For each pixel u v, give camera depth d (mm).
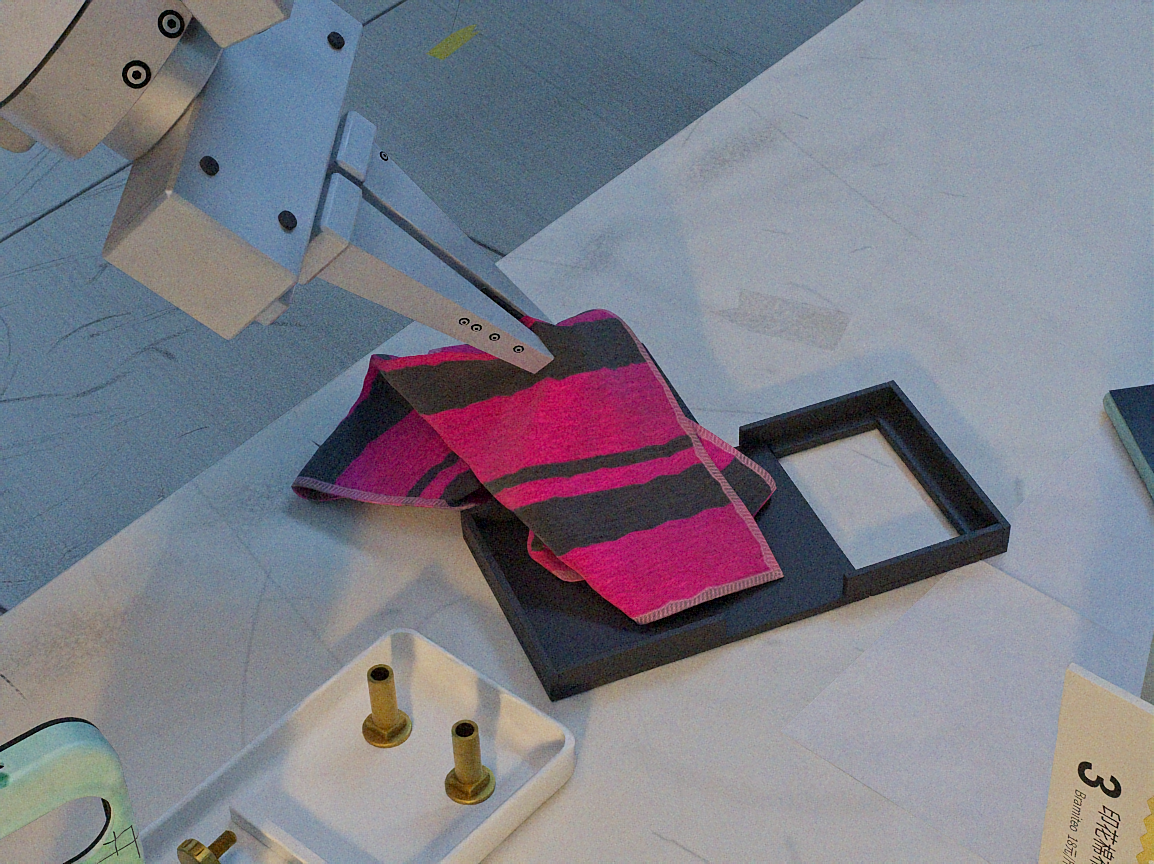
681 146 965
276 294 670
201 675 747
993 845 685
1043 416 830
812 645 749
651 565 756
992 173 944
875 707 728
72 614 770
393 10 2503
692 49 2425
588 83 2382
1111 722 578
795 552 775
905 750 714
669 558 757
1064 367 850
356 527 797
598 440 770
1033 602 760
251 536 795
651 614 749
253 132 686
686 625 739
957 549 766
